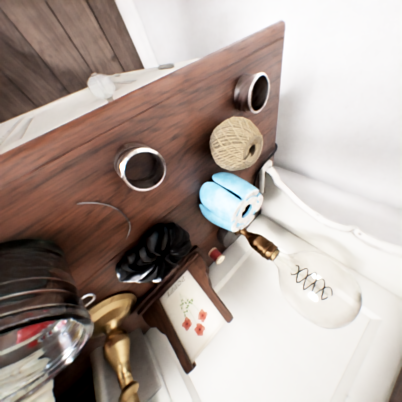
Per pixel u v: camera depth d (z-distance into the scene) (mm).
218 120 210
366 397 236
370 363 255
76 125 126
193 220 279
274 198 386
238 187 211
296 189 562
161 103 154
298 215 360
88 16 694
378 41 285
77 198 145
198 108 182
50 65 689
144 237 219
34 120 416
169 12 570
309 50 360
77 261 174
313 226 346
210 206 224
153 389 261
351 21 293
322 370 267
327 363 271
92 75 177
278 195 367
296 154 559
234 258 420
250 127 180
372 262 290
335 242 328
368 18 277
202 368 307
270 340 307
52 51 675
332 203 492
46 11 622
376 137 371
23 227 129
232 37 465
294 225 397
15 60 628
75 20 676
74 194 142
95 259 187
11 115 684
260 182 374
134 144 148
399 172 381
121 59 828
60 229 148
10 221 123
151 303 288
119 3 711
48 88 715
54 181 128
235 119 186
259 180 372
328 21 313
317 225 335
